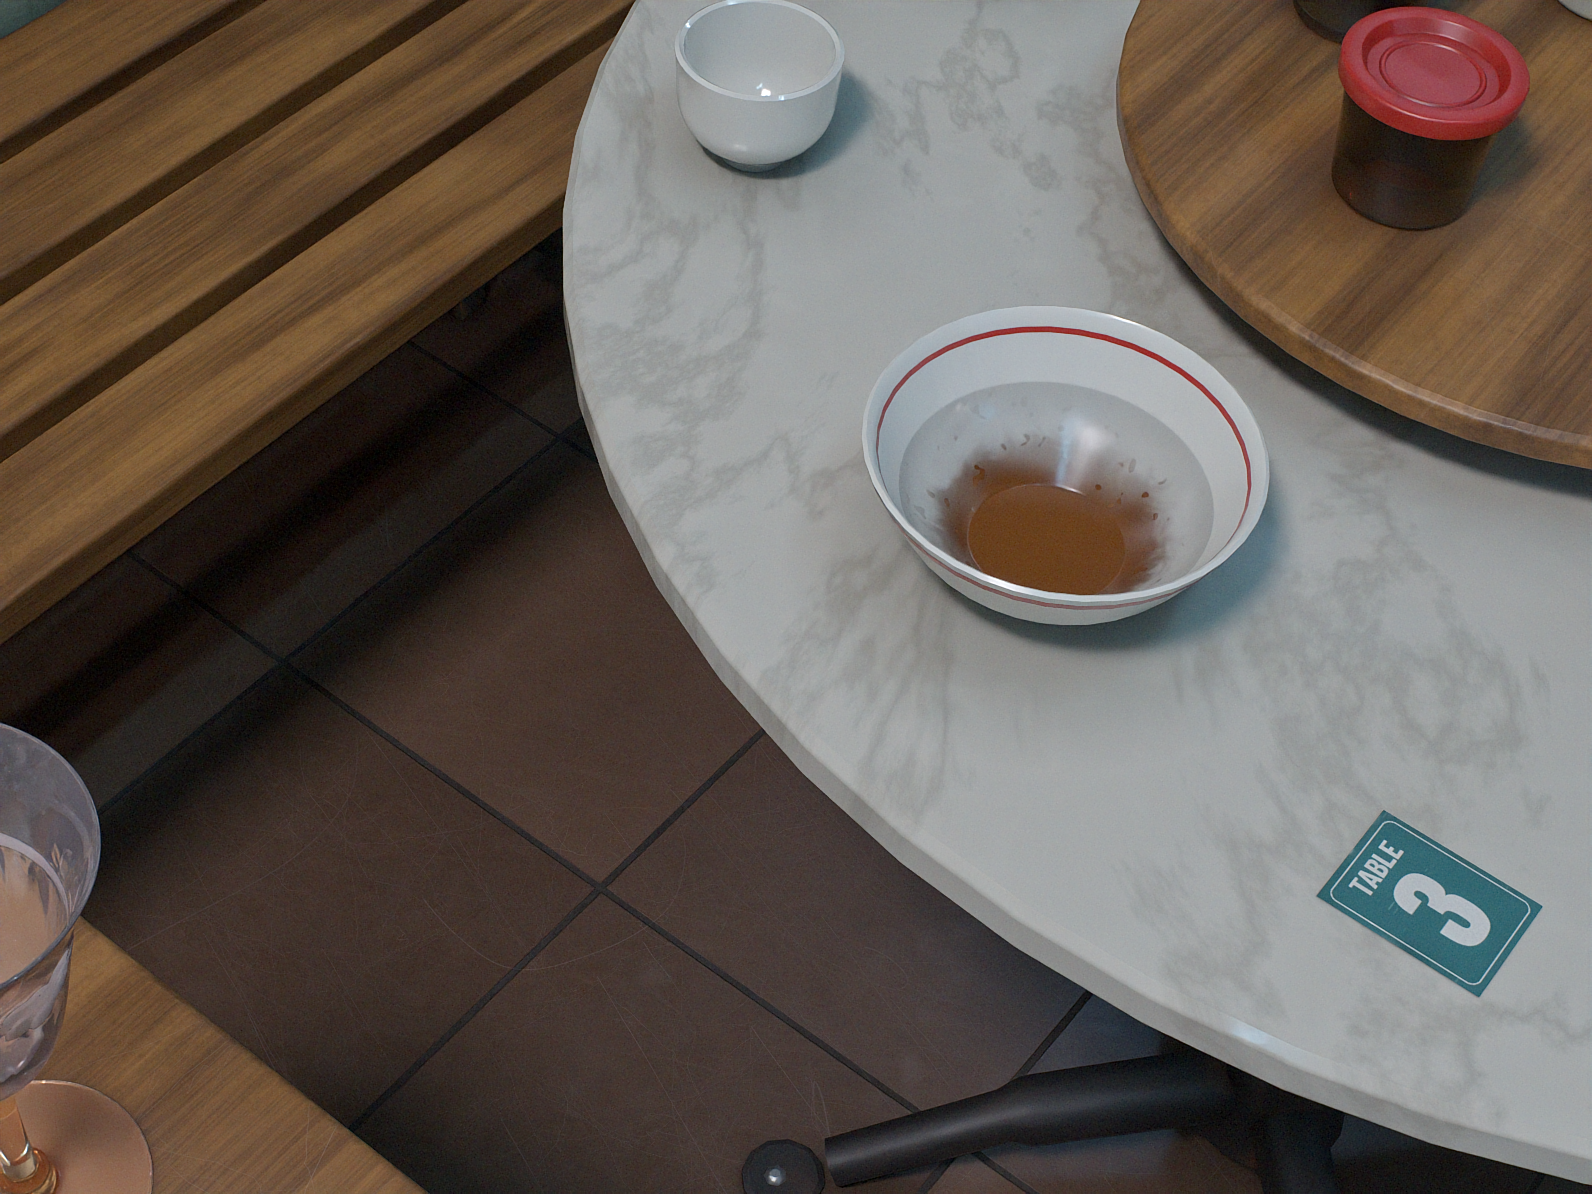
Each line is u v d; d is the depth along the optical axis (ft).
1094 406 3.006
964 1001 5.447
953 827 2.712
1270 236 3.145
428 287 4.662
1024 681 2.851
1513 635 2.940
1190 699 2.848
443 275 4.685
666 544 2.954
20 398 4.415
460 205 4.815
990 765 2.770
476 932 5.488
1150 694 2.849
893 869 5.663
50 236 4.691
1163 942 2.631
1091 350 2.987
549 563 6.198
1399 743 2.824
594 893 5.573
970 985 5.474
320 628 6.020
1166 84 3.336
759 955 5.493
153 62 5.107
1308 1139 4.922
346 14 5.186
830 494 3.022
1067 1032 5.411
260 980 5.375
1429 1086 2.535
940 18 3.657
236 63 5.060
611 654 6.021
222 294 4.667
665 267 3.269
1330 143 3.275
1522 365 3.018
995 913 2.679
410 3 5.222
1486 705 2.868
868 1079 5.307
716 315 3.216
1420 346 3.029
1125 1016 5.446
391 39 5.197
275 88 5.014
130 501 4.269
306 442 6.417
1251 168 3.231
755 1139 5.199
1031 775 2.764
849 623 2.892
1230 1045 2.587
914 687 2.836
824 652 2.861
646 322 3.199
